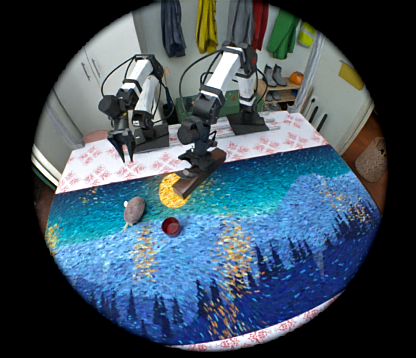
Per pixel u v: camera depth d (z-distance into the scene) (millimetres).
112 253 501
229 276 455
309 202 590
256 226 546
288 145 787
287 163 714
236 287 435
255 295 419
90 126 1445
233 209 588
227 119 916
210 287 438
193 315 394
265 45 1568
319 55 679
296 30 1456
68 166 760
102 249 508
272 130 858
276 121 914
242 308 400
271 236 522
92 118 1389
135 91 598
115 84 1217
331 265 448
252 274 455
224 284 442
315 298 395
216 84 458
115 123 556
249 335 354
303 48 1637
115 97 522
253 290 428
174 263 482
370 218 526
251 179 667
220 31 1393
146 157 772
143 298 420
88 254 495
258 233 531
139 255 498
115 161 764
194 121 454
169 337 355
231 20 1247
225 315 392
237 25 1275
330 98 1613
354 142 1937
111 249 509
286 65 1790
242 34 1312
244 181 662
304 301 395
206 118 485
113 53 1033
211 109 460
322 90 1693
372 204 561
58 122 689
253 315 387
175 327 374
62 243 513
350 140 1572
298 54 1694
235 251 499
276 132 852
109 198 634
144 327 369
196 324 379
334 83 1499
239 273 459
